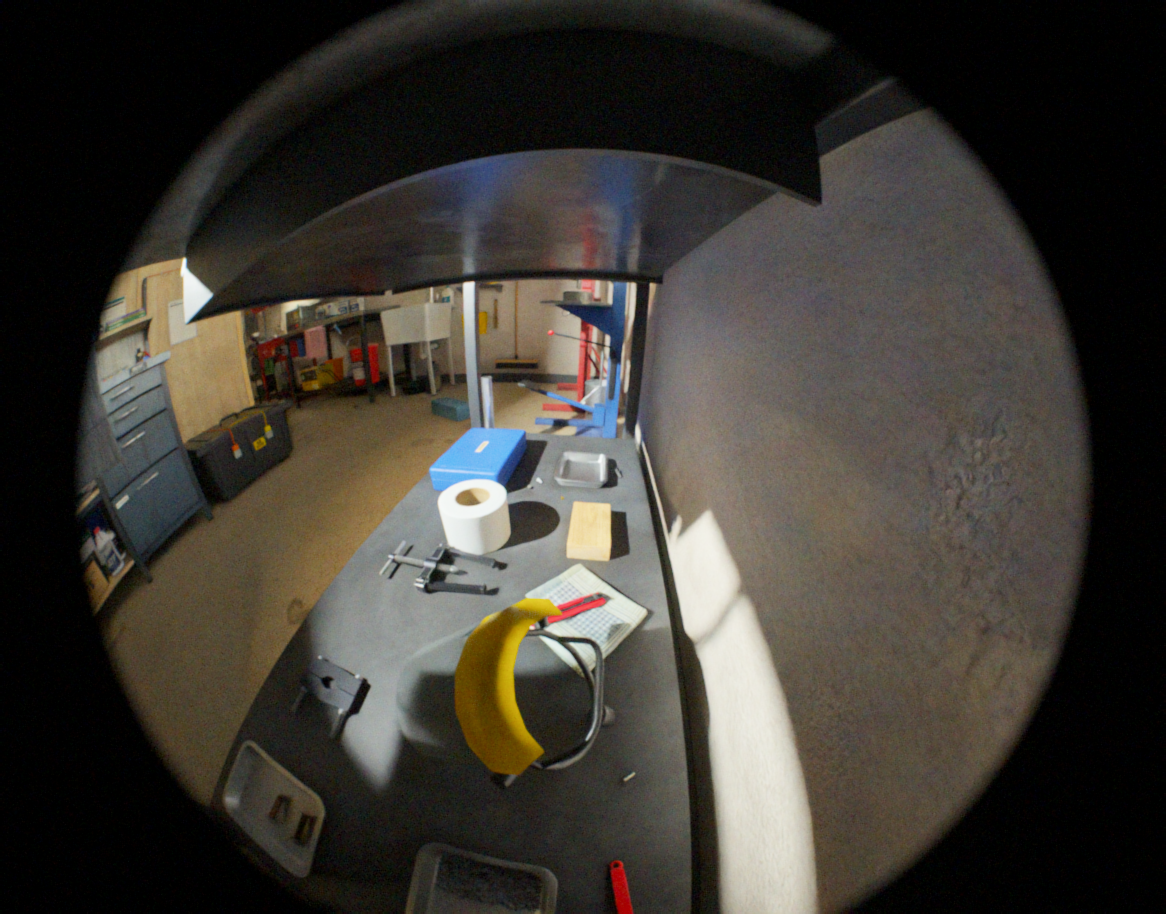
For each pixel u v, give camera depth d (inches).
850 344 6.39
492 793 9.03
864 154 2.52
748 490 13.71
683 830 7.26
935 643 2.76
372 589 19.57
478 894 3.60
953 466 3.12
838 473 7.37
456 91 2.40
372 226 6.43
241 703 9.95
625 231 9.92
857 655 5.12
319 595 24.47
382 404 91.52
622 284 49.35
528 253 14.47
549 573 23.40
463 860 5.25
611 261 16.30
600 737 12.43
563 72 2.28
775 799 5.25
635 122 3.06
